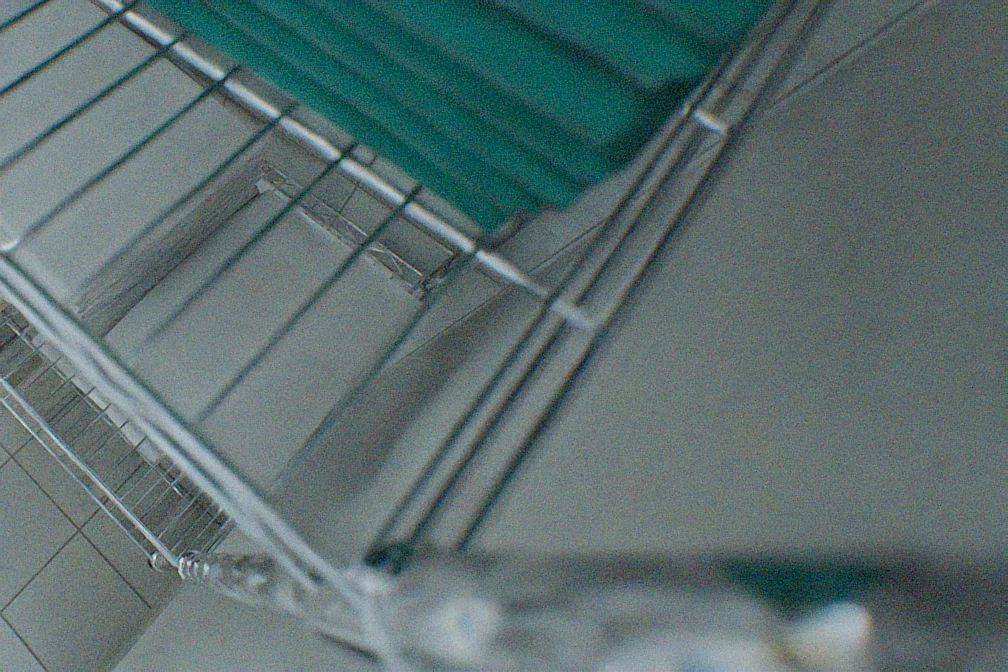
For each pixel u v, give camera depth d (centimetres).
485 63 11.7
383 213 61.1
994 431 11.2
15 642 94.7
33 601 97.4
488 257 16.2
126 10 20.0
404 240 61.5
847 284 17.7
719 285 24.0
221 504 15.5
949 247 15.5
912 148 20.1
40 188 47.8
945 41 23.7
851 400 14.4
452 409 42.2
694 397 19.7
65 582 98.7
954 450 11.5
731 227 27.1
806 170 25.2
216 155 50.4
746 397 17.6
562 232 47.8
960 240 15.4
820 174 24.0
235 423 46.6
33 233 15.9
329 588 13.8
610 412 23.5
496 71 11.7
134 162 49.3
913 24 27.3
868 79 26.9
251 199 58.8
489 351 45.8
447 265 56.4
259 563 23.0
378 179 17.3
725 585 5.4
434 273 58.8
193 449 13.5
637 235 19.4
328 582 12.4
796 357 17.1
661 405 21.0
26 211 46.7
